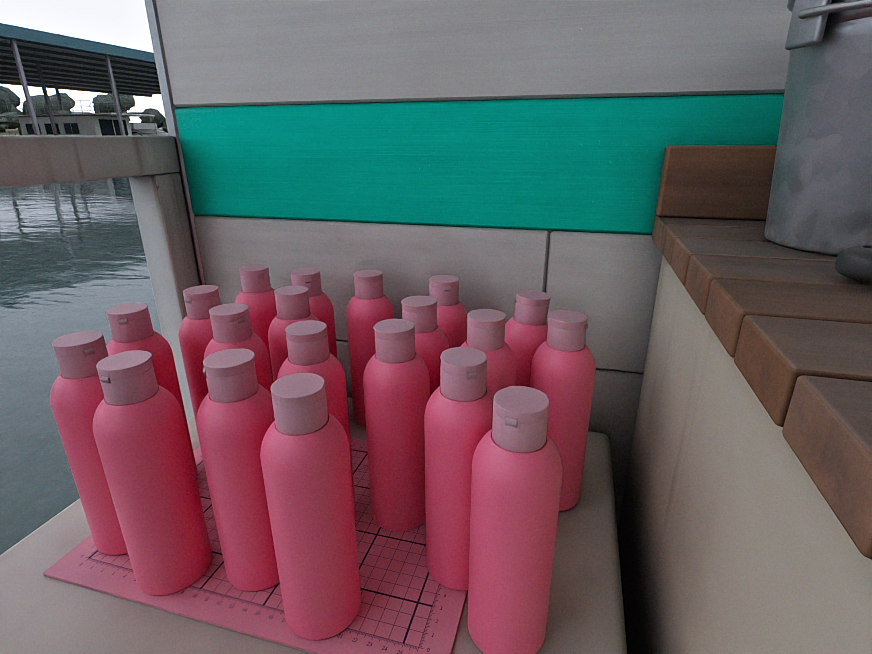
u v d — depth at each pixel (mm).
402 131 497
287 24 491
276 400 265
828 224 291
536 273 509
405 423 360
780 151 317
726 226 395
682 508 309
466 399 302
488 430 303
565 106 450
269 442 271
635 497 482
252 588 341
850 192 279
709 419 272
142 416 300
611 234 478
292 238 572
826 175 286
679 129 432
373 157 514
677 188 426
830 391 139
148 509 315
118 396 297
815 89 283
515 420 250
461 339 488
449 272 535
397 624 321
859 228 281
